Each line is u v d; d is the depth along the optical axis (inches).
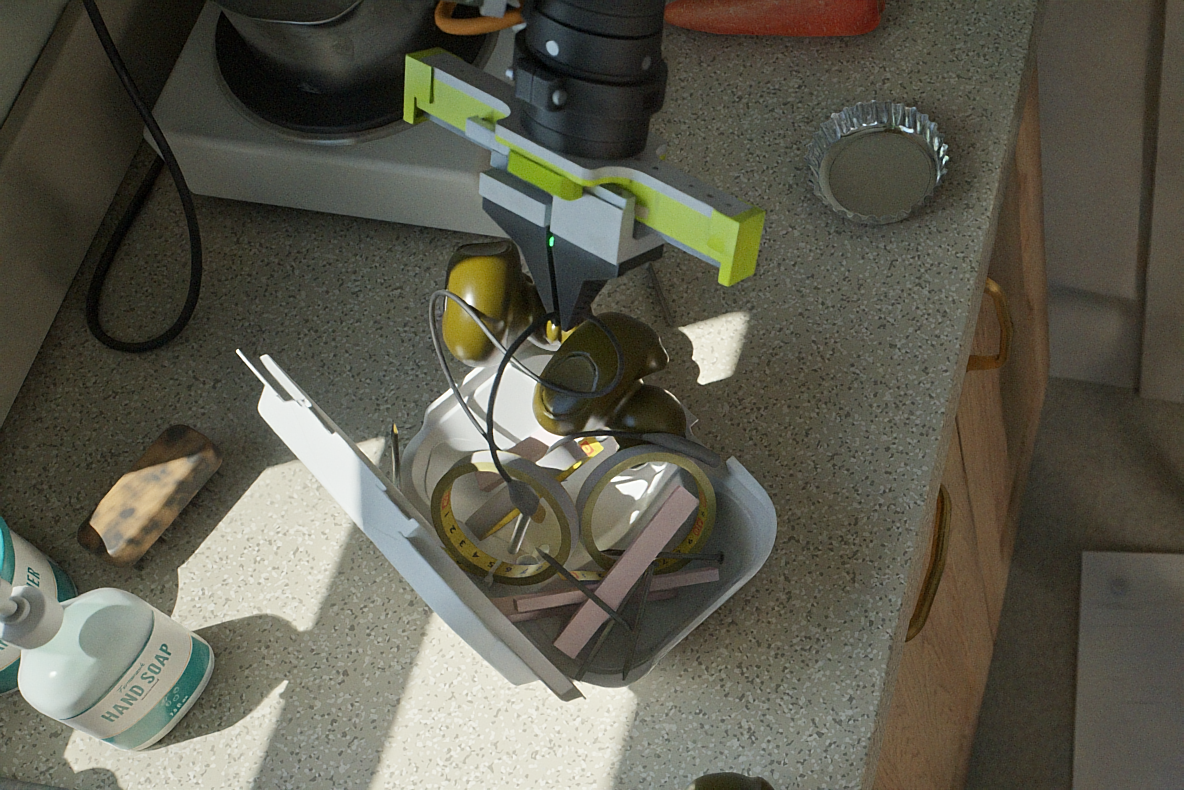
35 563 34.93
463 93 27.47
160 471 36.30
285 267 40.07
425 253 40.17
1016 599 74.79
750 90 42.07
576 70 25.45
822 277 39.70
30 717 35.39
